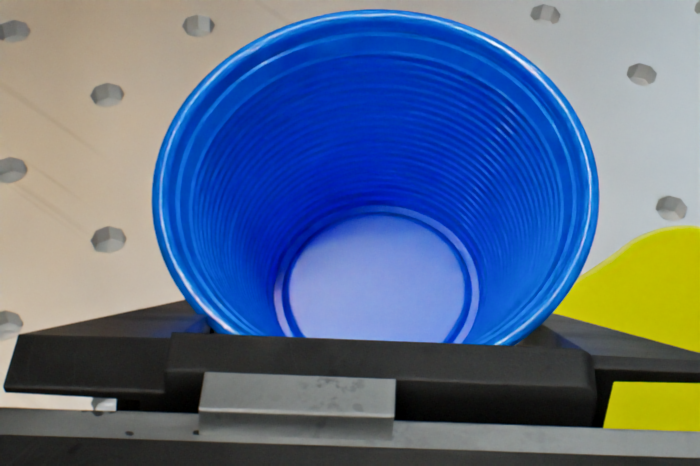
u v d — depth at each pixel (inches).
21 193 25.69
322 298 13.85
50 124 26.46
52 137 26.33
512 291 12.52
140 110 26.85
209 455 7.98
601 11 29.38
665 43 29.18
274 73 11.50
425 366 8.38
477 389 8.36
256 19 28.21
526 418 8.52
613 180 27.38
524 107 11.59
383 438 8.18
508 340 10.60
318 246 14.02
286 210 13.52
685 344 23.67
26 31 27.74
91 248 25.32
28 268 24.99
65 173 26.00
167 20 27.94
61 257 25.17
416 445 8.19
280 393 8.12
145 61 27.41
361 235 14.09
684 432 8.46
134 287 25.06
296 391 8.14
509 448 8.24
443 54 11.62
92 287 24.96
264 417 8.04
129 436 8.04
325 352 8.38
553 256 11.25
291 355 8.34
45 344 8.46
